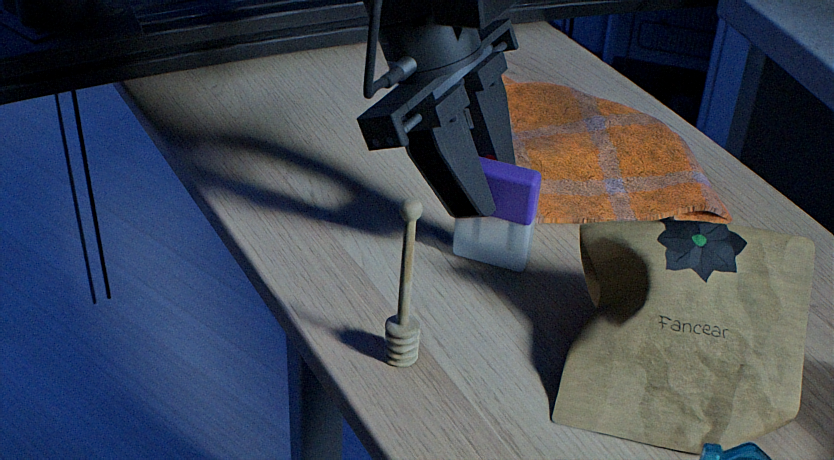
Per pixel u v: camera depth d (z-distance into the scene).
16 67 0.836
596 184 0.734
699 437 0.561
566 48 0.903
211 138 0.804
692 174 0.726
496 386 0.608
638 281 0.581
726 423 0.556
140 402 1.831
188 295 2.026
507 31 0.643
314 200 0.741
